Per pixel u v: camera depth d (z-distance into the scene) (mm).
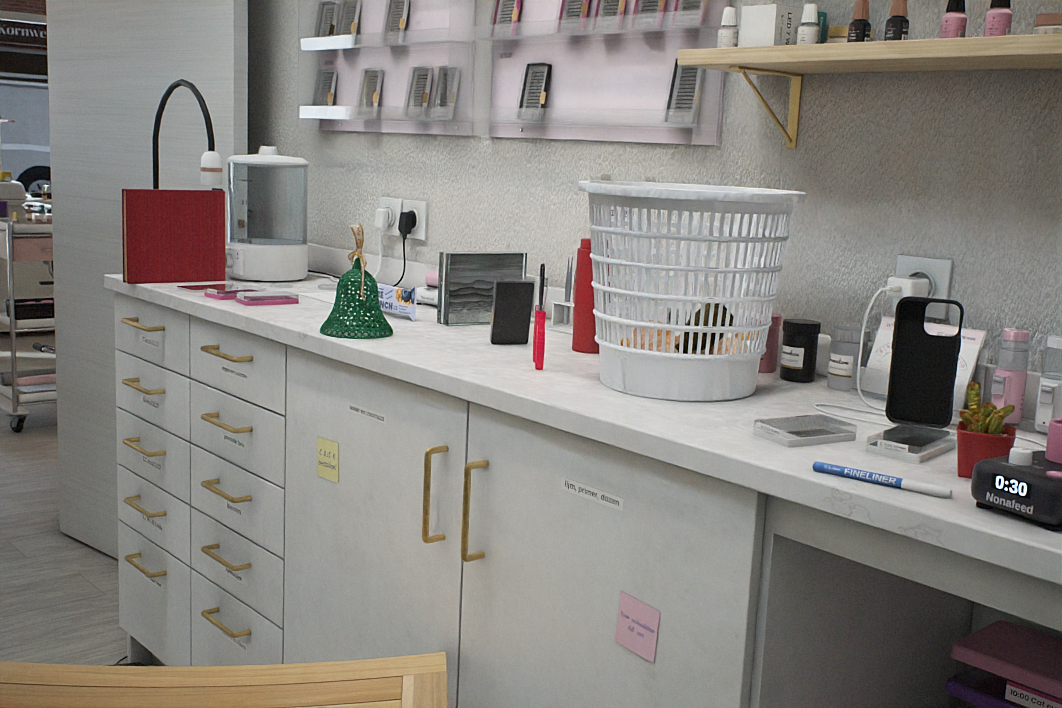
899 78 1611
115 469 3276
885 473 1202
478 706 1638
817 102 1714
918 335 1411
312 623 1975
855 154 1673
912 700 1510
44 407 5091
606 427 1383
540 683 1531
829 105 1699
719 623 1289
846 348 1614
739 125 1825
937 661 1538
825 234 1722
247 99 2772
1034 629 1521
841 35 1589
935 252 1592
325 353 1852
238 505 2148
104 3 3065
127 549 2570
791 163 1757
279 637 2068
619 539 1397
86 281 3274
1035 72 1470
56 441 4554
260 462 2070
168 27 2886
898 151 1621
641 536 1369
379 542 1797
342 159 2692
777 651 1288
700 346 1481
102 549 3370
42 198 6704
